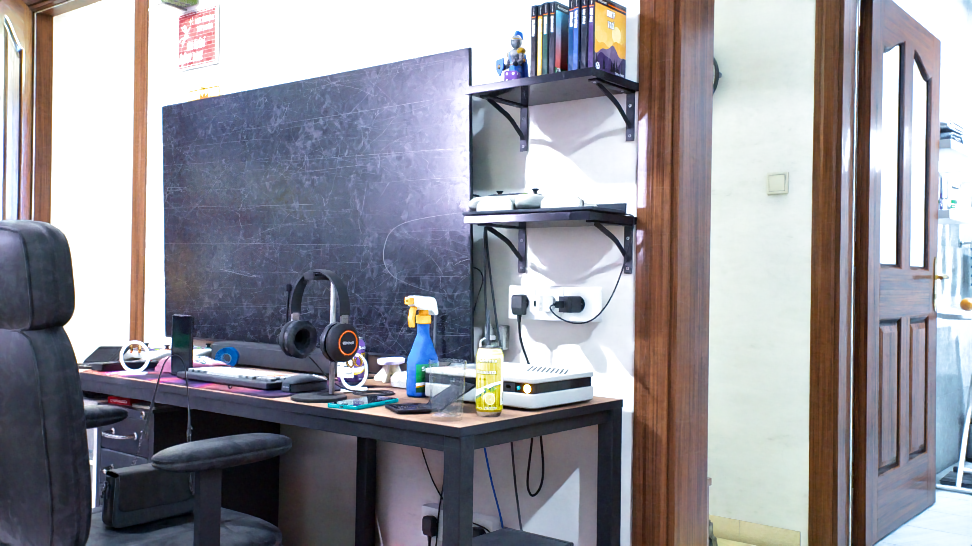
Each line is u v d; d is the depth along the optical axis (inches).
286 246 106.32
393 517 99.72
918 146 156.53
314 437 108.11
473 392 75.44
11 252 58.52
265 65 115.00
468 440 64.62
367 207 97.69
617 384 82.30
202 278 116.95
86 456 60.11
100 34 179.82
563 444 85.87
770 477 134.50
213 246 115.32
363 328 98.46
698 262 81.77
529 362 86.81
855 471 133.99
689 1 79.93
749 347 136.77
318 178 102.56
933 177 161.41
